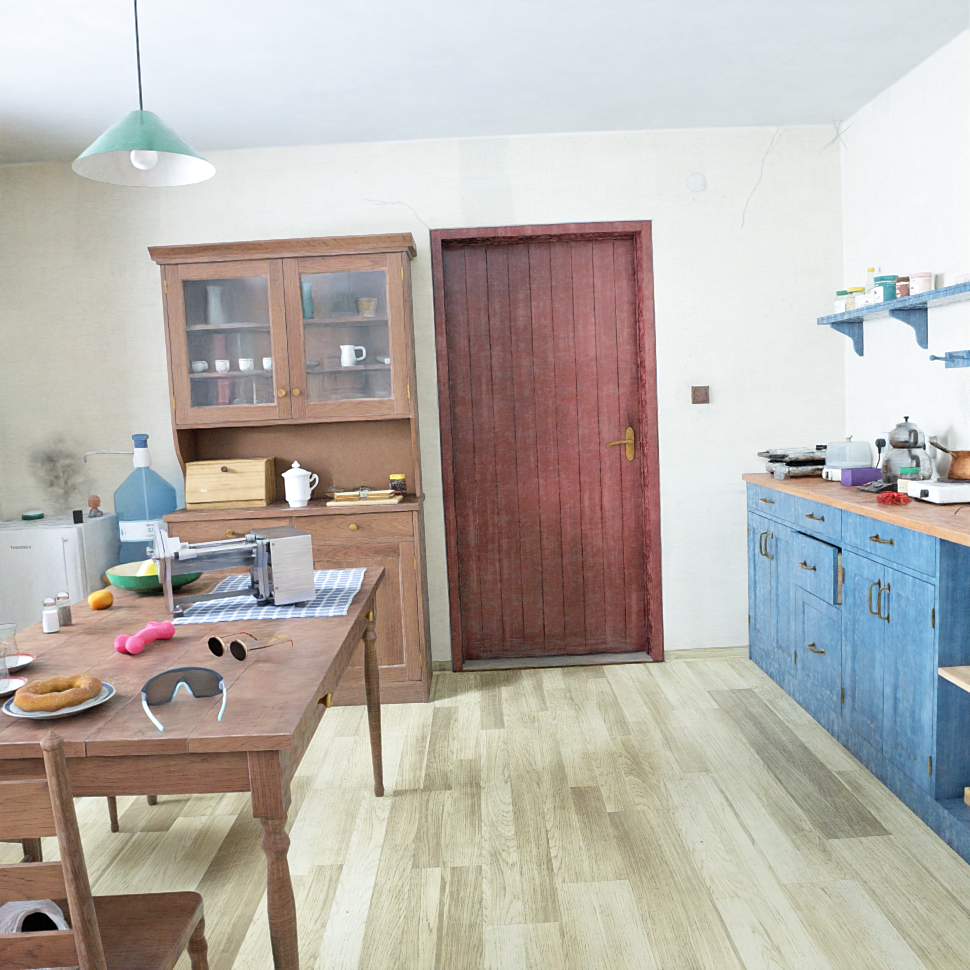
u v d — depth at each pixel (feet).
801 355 13.101
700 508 13.315
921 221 10.655
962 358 9.611
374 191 12.818
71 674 5.771
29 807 3.360
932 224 10.397
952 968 5.976
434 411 13.135
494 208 12.855
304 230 12.863
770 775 9.310
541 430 13.693
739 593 13.446
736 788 9.050
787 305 13.028
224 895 7.444
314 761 10.296
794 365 13.115
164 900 4.752
